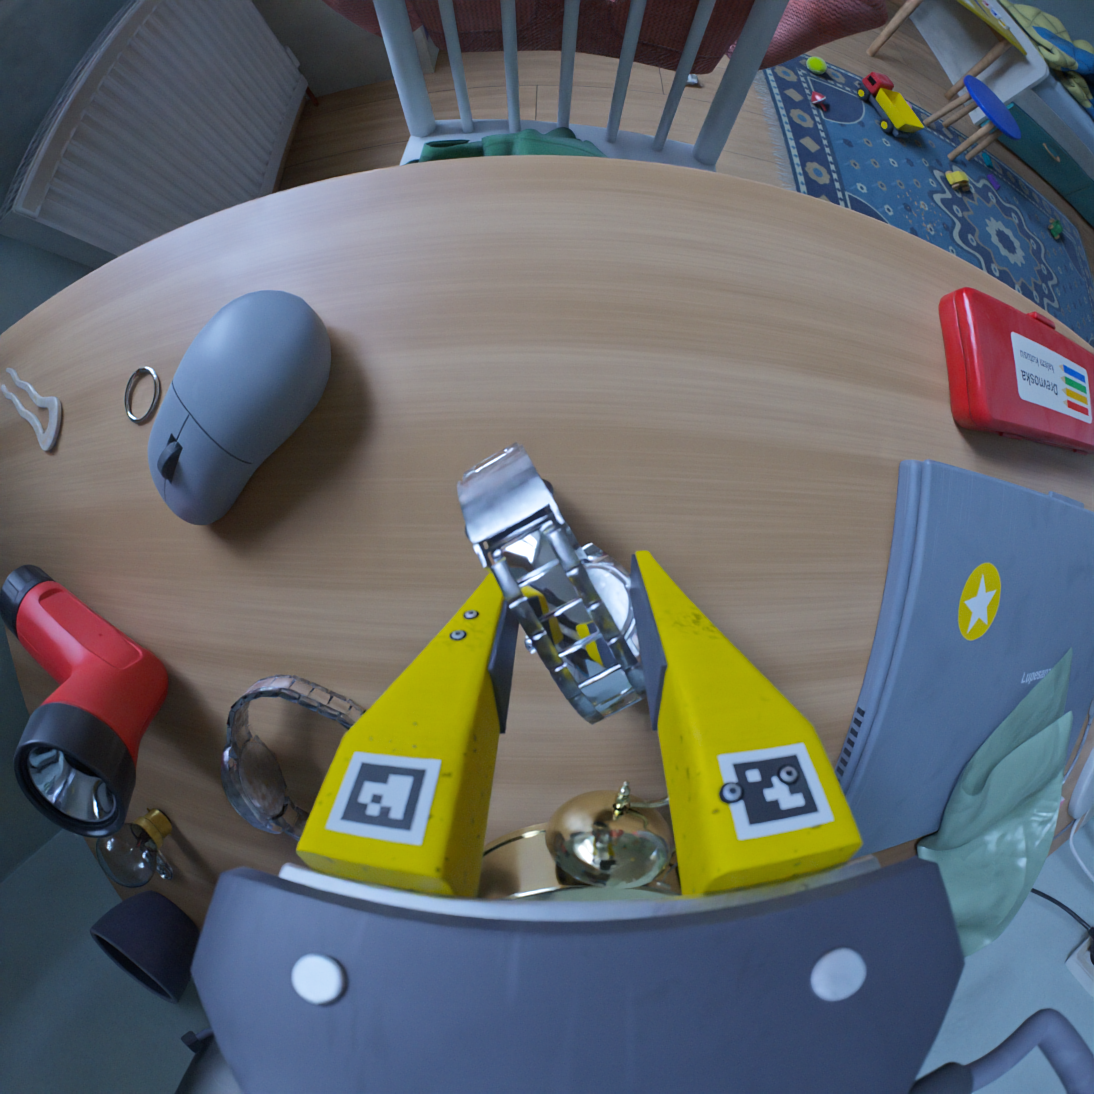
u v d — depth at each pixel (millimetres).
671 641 84
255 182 615
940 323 160
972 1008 127
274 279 160
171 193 408
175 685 189
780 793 50
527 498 103
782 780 52
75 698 108
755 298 162
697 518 176
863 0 92
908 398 167
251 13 311
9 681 283
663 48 269
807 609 182
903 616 161
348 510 176
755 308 163
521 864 165
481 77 745
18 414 163
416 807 53
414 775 57
